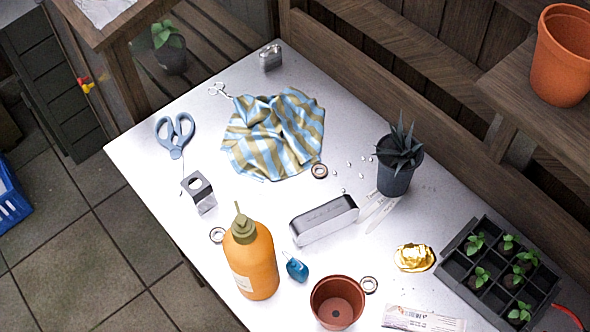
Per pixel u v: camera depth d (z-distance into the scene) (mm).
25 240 1873
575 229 795
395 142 866
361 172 1010
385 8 1006
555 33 580
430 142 1001
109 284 1775
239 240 714
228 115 1098
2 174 2042
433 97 1085
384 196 977
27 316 1692
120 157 1041
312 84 1144
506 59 630
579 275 846
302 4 1129
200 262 908
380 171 925
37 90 1673
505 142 822
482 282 806
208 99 1125
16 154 2117
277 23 1258
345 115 1092
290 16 1129
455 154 958
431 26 949
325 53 1111
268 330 836
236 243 733
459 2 855
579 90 544
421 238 927
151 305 1731
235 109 1105
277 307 859
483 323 831
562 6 549
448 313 845
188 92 1139
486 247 875
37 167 2074
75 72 1650
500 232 895
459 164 966
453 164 982
